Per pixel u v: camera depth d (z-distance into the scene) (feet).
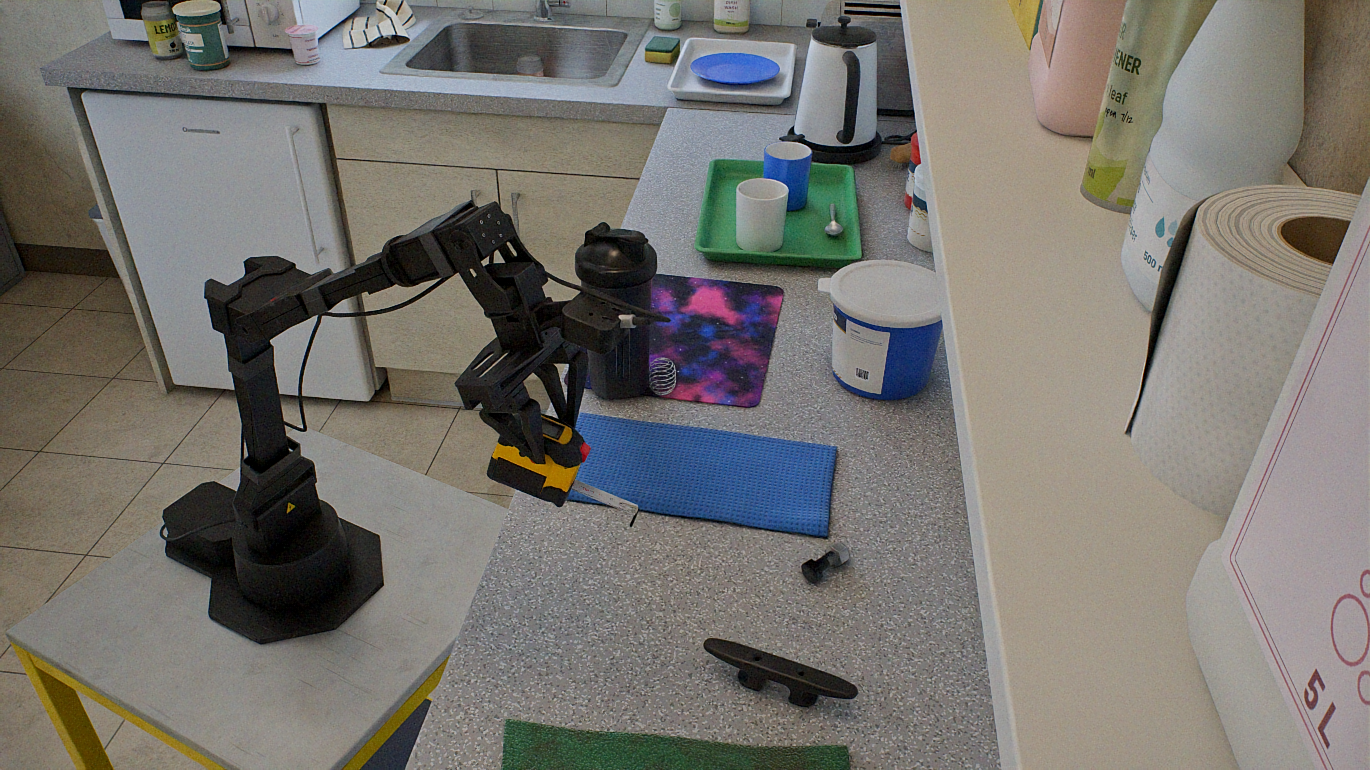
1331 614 0.899
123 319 10.522
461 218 2.855
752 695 3.229
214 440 8.982
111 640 4.098
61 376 9.703
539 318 2.923
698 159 6.552
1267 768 0.977
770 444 4.209
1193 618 1.159
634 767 2.999
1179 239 1.384
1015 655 1.174
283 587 4.134
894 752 3.073
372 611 4.245
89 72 7.651
